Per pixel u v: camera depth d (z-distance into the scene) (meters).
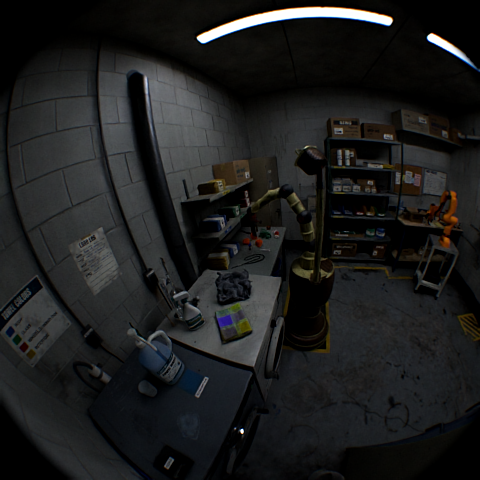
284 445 0.728
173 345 0.805
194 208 1.461
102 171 0.651
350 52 0.724
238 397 0.538
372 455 0.253
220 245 1.812
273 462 0.599
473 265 0.952
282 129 2.355
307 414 0.941
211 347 0.783
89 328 0.563
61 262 0.486
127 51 0.446
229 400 0.528
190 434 0.386
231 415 0.467
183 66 0.966
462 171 1.007
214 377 0.632
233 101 1.988
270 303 1.005
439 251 1.933
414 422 0.406
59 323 0.429
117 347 0.737
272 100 2.135
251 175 2.045
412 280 1.868
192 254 1.468
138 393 0.532
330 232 2.653
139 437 0.327
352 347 1.396
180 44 0.657
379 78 1.034
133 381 0.587
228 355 0.733
